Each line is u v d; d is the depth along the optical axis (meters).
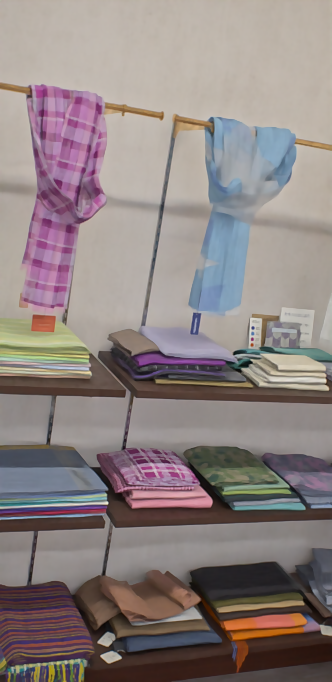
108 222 2.339
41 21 2.112
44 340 2.107
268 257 2.574
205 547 2.812
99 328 2.424
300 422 2.812
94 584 2.581
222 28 2.302
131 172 2.322
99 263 2.365
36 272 2.021
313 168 2.543
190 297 2.284
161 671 2.883
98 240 2.344
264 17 2.339
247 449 2.759
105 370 2.246
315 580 2.856
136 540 2.694
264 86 2.401
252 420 2.732
